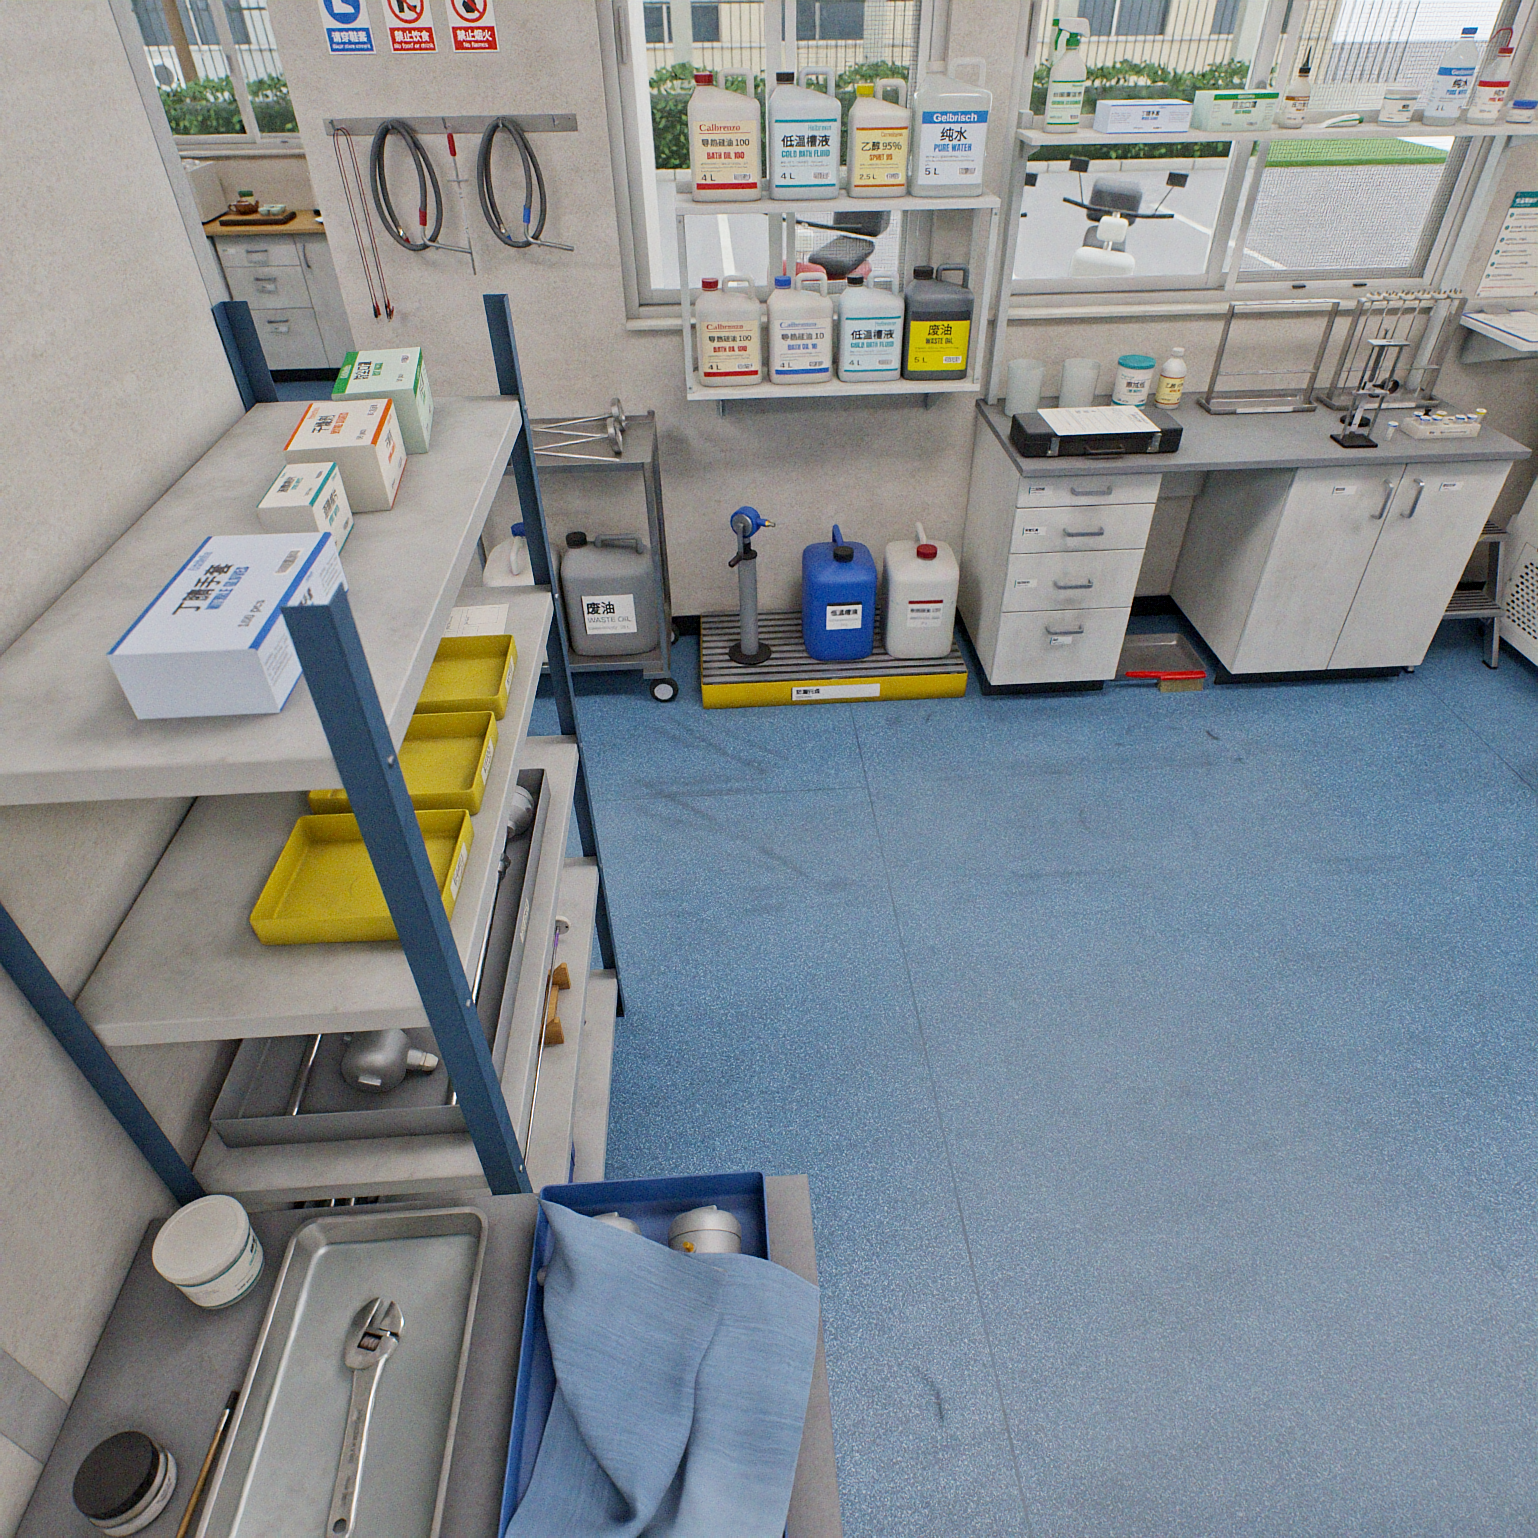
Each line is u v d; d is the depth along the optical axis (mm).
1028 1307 1861
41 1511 920
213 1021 1001
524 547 3253
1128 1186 2044
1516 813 2931
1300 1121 2156
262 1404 977
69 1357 993
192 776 812
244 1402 953
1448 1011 2378
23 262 1005
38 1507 922
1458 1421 1709
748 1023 2371
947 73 2733
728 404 3248
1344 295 3211
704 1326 986
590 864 2084
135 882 1141
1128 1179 2056
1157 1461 1667
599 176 2827
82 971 1041
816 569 3253
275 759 808
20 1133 941
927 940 2569
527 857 1635
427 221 2867
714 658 3433
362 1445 946
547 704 3418
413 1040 1356
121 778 809
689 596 3672
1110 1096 2208
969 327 2944
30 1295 944
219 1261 1012
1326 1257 1928
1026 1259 1930
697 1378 960
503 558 3221
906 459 3404
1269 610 3213
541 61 2655
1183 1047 2306
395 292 2976
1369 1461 1664
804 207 2678
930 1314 1853
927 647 3385
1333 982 2450
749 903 2677
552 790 1774
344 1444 947
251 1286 1076
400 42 2607
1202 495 3496
